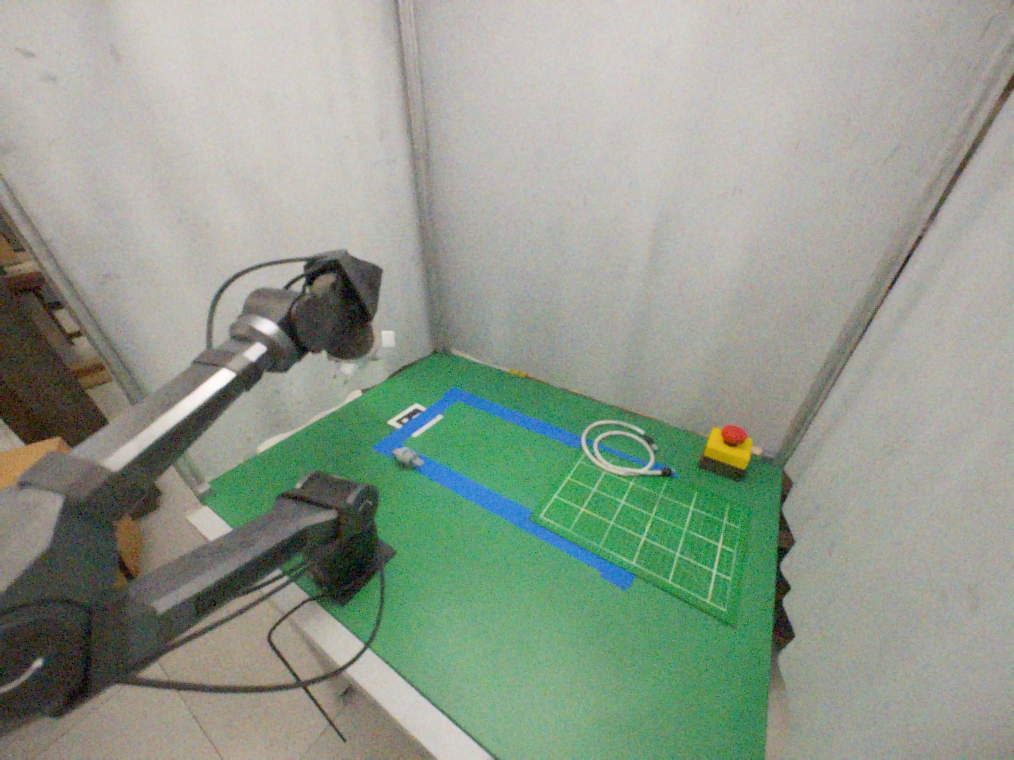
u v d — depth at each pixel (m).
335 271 0.384
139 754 1.030
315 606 0.490
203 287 0.587
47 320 2.617
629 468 0.696
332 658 0.442
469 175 0.798
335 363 0.817
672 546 0.563
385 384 0.928
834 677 0.345
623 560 0.543
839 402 0.583
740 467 0.657
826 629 0.369
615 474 0.683
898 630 0.286
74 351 2.808
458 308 1.001
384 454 0.723
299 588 0.510
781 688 1.172
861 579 0.336
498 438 0.766
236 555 0.325
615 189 0.662
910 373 0.412
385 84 0.713
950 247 0.422
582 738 0.383
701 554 0.552
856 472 0.419
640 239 0.669
